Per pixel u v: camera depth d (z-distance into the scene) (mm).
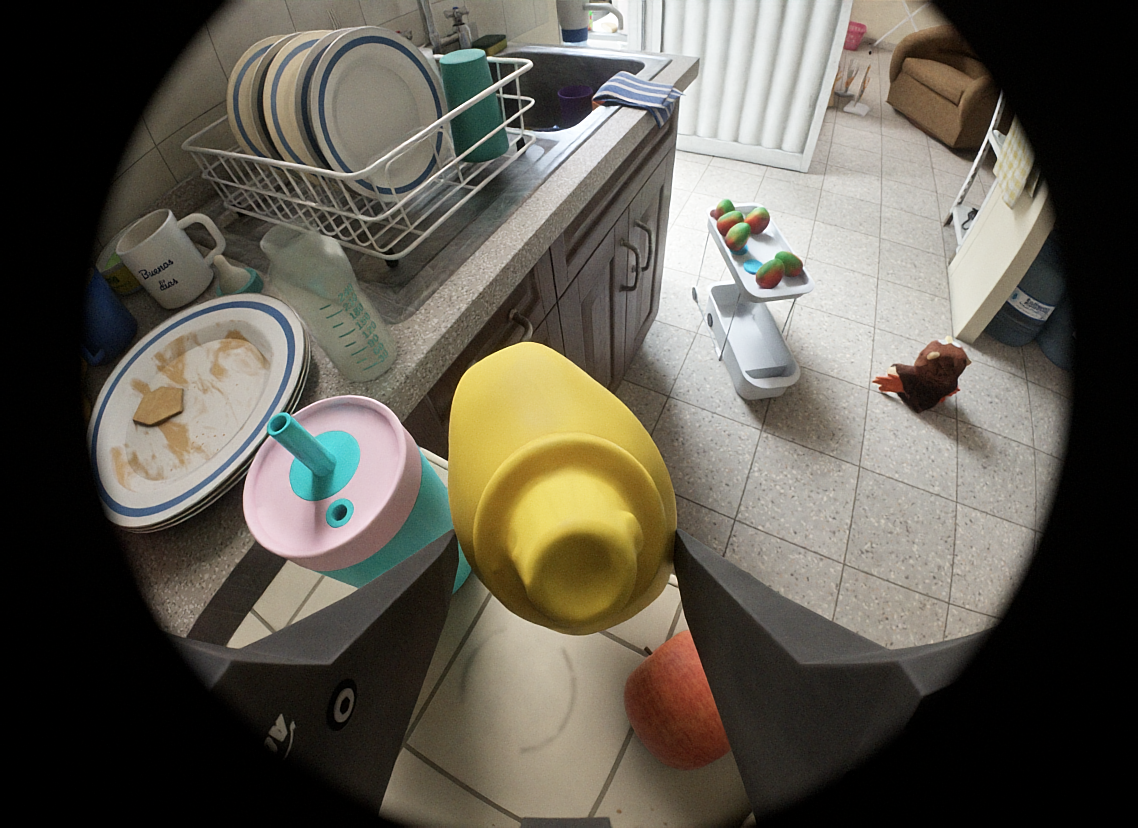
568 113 924
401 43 453
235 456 306
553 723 221
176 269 444
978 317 1361
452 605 263
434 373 418
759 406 1359
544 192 555
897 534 1075
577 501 75
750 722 72
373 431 194
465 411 116
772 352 1459
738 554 1090
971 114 2098
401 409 391
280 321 397
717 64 1999
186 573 277
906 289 1636
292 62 432
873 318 1553
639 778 201
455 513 107
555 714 223
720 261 1802
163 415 348
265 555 286
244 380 372
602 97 733
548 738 216
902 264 1729
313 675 55
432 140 516
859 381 1387
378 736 69
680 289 1713
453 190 534
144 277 424
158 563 281
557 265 657
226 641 247
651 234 929
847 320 1555
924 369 1204
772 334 1444
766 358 1464
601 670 236
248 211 552
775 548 1090
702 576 95
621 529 71
